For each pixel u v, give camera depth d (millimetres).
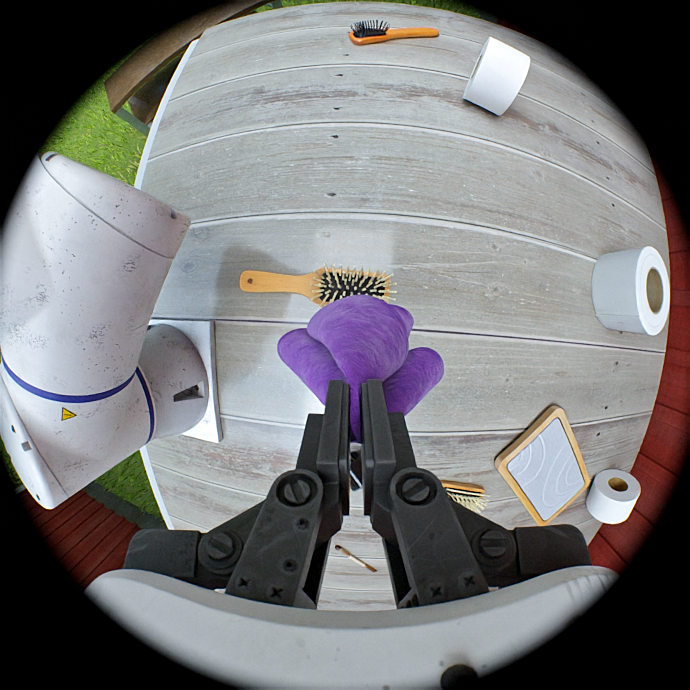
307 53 281
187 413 324
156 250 146
